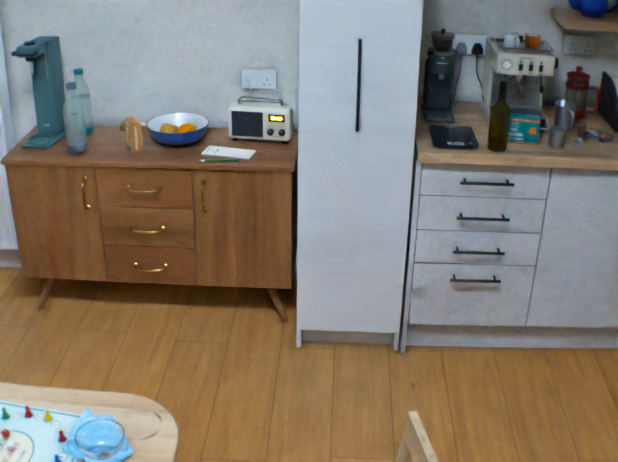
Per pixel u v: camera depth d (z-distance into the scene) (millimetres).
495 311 3114
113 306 3523
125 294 3617
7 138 3396
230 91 3377
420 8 2601
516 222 2935
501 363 3163
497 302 3095
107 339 3291
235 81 3356
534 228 2942
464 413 2885
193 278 3301
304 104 2777
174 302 3564
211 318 3453
